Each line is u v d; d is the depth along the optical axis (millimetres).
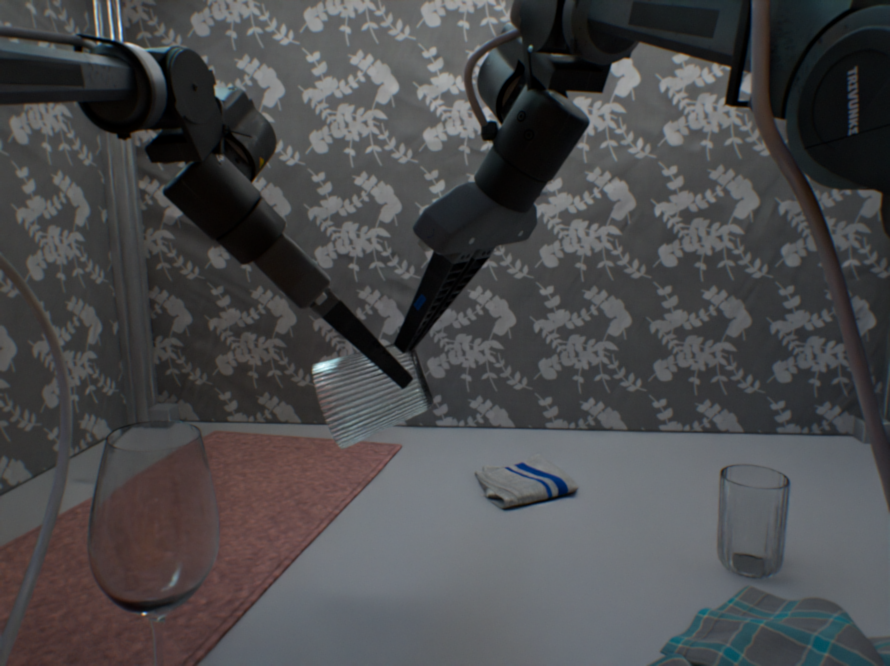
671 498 870
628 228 1083
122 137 441
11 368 918
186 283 1177
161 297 1186
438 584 672
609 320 1112
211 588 662
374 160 1106
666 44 342
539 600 642
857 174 221
